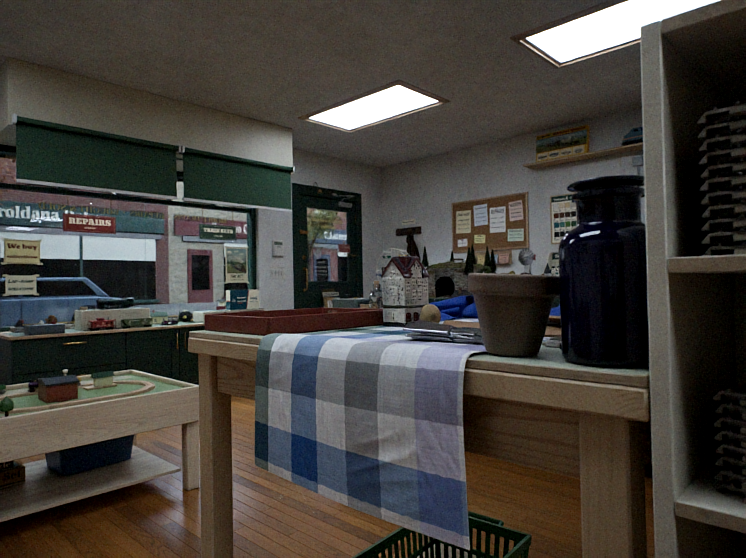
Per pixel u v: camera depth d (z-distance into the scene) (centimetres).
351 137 596.3
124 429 221.2
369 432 71.4
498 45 372.4
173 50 370.4
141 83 428.5
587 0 315.0
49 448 201.0
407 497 66.7
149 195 443.0
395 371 68.9
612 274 53.2
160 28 338.8
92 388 253.3
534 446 59.9
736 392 47.9
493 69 414.1
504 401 62.6
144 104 444.6
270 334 92.6
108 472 242.7
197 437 247.1
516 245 604.1
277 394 86.4
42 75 390.0
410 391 66.6
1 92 388.4
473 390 62.0
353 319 111.4
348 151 658.2
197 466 246.7
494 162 625.2
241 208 590.8
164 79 421.3
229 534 109.6
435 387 64.0
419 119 536.1
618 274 53.0
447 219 672.4
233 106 487.0
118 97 429.3
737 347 69.0
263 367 89.5
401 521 67.4
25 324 424.0
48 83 392.7
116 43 358.2
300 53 379.1
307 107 493.6
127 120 434.0
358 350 75.0
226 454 109.6
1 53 369.9
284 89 447.6
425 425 64.7
